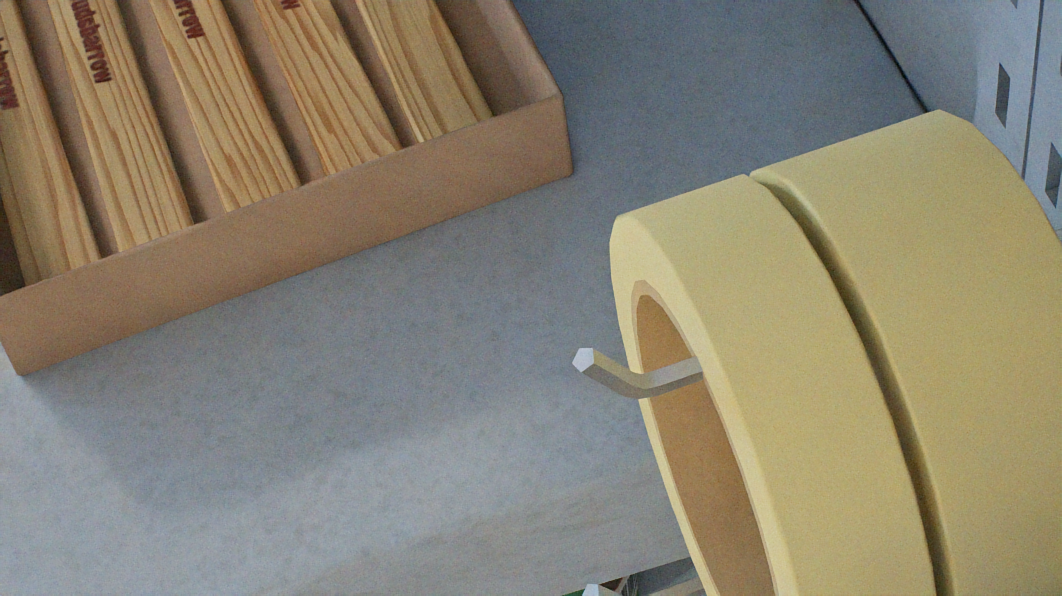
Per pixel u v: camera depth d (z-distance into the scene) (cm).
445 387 70.2
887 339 37.2
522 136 72.2
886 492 36.8
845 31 77.4
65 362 72.3
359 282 73.0
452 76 76.5
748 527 45.5
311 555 67.0
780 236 38.6
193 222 73.9
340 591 67.7
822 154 41.1
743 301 37.7
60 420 70.9
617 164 74.8
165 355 72.1
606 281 72.0
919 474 37.6
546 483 67.7
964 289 37.5
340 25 78.6
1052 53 57.0
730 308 37.6
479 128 71.2
